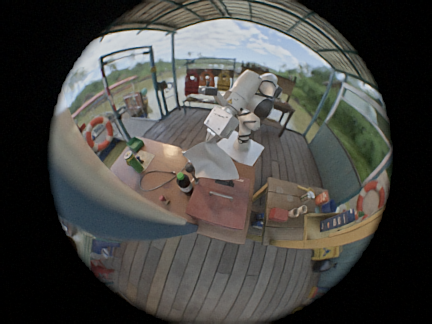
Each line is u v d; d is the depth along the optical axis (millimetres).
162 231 115
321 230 203
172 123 2477
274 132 2532
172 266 663
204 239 973
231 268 726
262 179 1581
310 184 1517
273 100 351
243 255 845
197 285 520
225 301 336
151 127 2348
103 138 2021
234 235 416
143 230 74
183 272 633
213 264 760
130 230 55
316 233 208
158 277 484
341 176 953
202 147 424
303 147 2259
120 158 651
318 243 140
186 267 691
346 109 2707
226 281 591
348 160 827
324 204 509
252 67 1657
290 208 557
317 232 209
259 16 545
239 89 291
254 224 883
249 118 746
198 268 704
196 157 540
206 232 420
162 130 2265
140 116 3428
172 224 149
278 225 488
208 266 736
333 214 223
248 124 762
